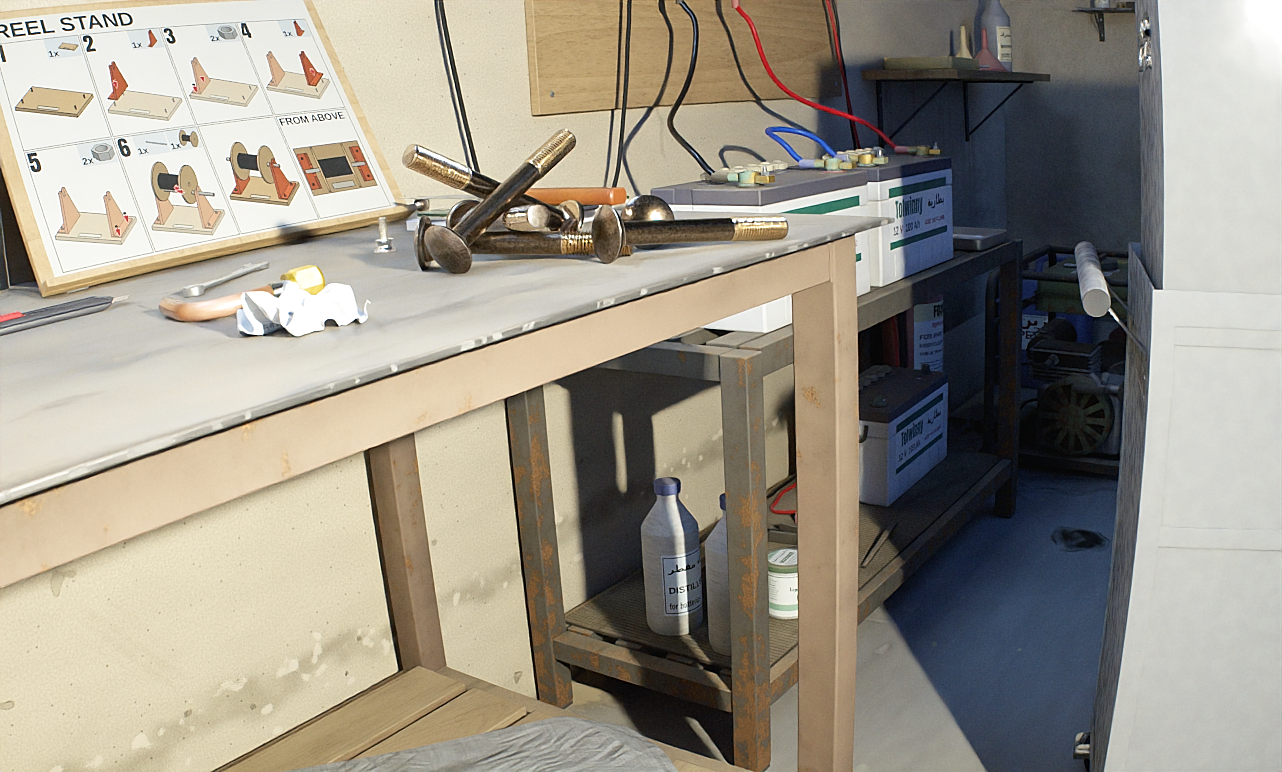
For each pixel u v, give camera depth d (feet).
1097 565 6.887
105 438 1.394
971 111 10.170
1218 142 2.957
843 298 3.188
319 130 3.788
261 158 3.555
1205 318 3.098
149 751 3.847
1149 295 3.250
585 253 2.672
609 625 5.609
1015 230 11.280
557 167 5.481
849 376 3.273
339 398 1.774
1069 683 5.515
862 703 5.567
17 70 2.964
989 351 8.495
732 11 6.507
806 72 7.320
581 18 5.398
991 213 10.858
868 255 5.548
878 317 5.487
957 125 9.882
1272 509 3.171
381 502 4.617
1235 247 3.021
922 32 9.058
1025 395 10.822
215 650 4.099
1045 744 4.992
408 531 4.620
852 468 3.361
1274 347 3.042
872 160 5.675
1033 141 10.903
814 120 7.594
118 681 3.726
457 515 5.175
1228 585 3.285
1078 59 10.371
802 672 3.542
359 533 4.687
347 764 3.974
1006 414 7.613
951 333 10.184
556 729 4.201
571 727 4.209
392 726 4.261
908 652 6.049
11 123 2.894
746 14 5.991
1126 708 3.504
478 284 2.412
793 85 7.192
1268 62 2.831
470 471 5.218
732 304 2.724
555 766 3.915
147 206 3.162
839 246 3.135
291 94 3.757
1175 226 3.075
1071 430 8.406
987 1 10.396
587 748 4.058
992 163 10.778
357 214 3.715
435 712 4.360
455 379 1.988
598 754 4.015
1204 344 3.125
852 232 2.973
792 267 2.951
